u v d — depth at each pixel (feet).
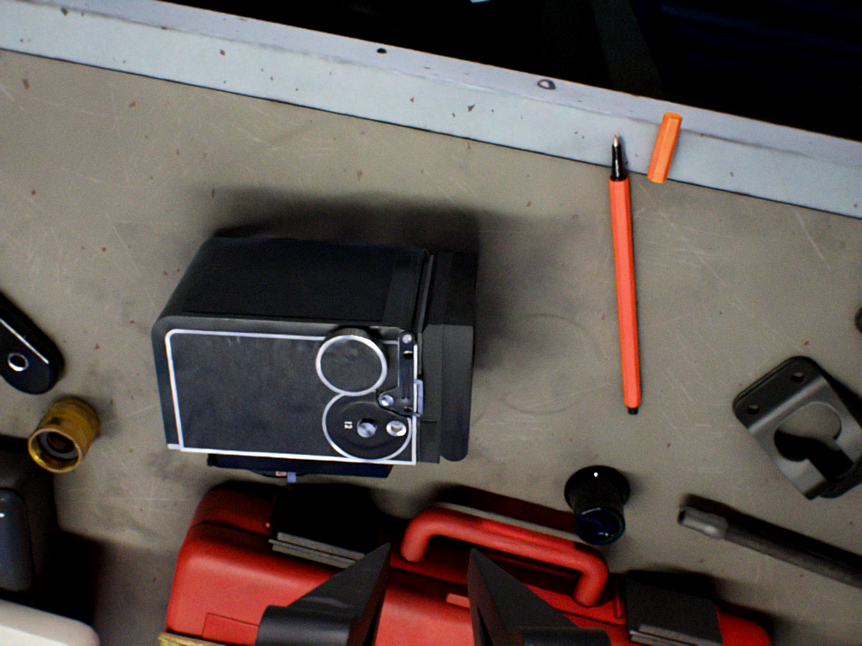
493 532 1.860
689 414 1.806
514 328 1.744
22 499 1.851
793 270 1.649
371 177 1.623
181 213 1.680
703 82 1.962
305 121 1.583
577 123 1.553
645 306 1.703
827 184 1.571
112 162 1.642
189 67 1.553
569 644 0.711
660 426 1.823
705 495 1.894
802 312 1.687
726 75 1.952
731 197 1.594
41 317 1.804
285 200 1.654
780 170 1.565
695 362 1.751
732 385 1.769
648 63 2.119
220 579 1.823
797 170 1.563
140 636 2.204
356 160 1.610
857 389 1.754
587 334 1.739
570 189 1.608
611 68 2.035
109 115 1.602
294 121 1.585
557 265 1.677
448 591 1.844
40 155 1.645
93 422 1.890
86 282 1.761
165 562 2.085
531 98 1.540
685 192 1.596
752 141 1.552
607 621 1.916
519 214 1.636
